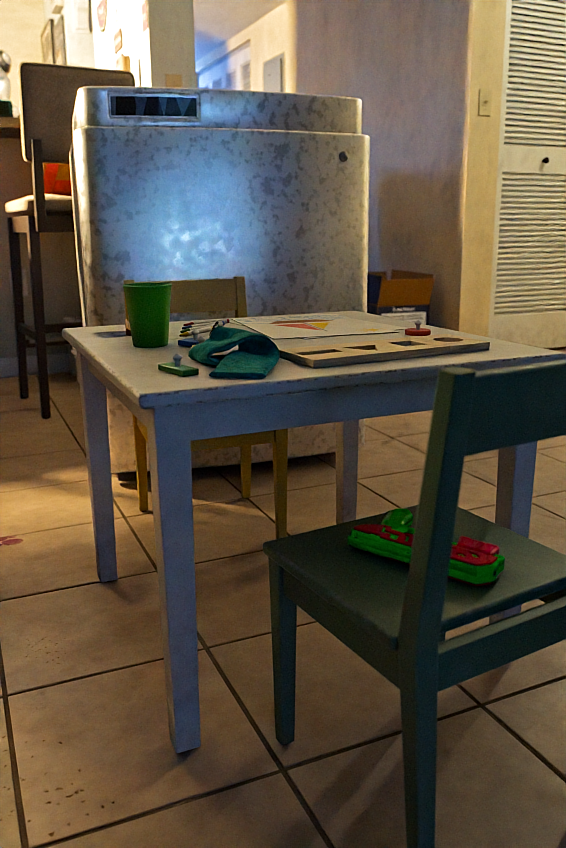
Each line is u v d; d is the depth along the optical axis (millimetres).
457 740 964
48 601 1333
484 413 610
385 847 797
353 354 954
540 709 1024
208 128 1745
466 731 981
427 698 681
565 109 3615
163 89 1727
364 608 742
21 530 1648
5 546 1566
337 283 1953
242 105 1781
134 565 1474
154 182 1746
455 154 3490
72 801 864
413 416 2608
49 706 1039
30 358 3374
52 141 2385
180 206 1772
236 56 5888
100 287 1792
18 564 1481
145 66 3017
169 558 868
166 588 876
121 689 1077
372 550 850
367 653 746
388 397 955
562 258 3831
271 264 1868
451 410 585
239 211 1810
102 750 950
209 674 1113
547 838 806
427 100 3638
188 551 876
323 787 885
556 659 1142
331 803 860
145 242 1777
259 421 887
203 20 5345
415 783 697
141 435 1682
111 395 1860
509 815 839
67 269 3363
